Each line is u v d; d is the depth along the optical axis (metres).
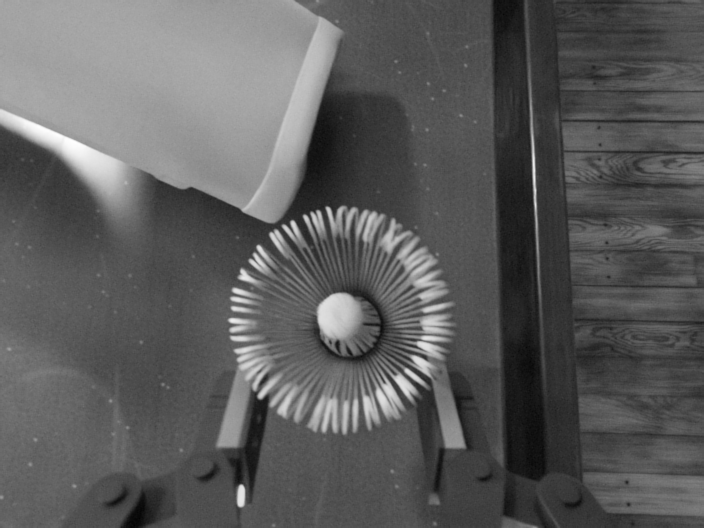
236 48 0.196
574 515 0.108
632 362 0.939
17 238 0.252
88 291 0.246
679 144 1.016
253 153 0.181
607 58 1.057
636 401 0.925
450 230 0.246
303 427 0.231
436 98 0.260
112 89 0.161
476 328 0.237
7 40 0.149
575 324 0.955
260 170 0.181
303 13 0.214
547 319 0.256
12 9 0.152
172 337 0.240
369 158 0.254
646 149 1.016
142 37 0.175
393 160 0.254
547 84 0.281
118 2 0.176
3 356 0.241
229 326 0.241
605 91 1.043
